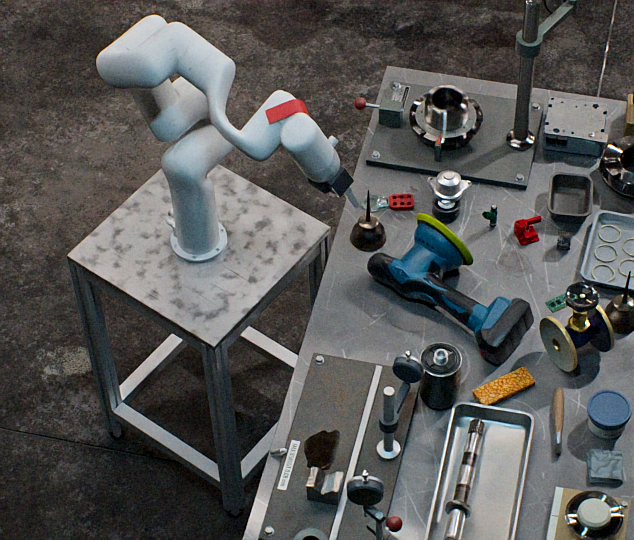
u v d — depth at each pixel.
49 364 4.474
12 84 5.134
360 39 5.218
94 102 5.077
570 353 3.249
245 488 4.220
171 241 3.771
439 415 3.264
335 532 3.083
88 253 3.768
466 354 3.353
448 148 3.670
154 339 4.517
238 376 4.434
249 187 3.879
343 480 3.132
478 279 3.471
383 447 3.183
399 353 3.359
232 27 5.266
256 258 3.747
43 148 4.964
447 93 3.674
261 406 4.373
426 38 5.213
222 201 3.854
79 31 5.273
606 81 5.078
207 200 3.625
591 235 3.504
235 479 4.052
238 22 5.280
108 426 4.287
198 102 3.510
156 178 3.904
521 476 3.144
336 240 3.545
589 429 3.235
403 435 3.221
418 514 3.128
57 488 4.233
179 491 4.219
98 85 5.122
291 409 3.281
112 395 4.168
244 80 5.119
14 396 4.412
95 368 4.089
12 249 4.725
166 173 3.555
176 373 4.445
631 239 3.520
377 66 5.142
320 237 3.781
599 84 5.077
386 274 3.412
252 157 3.208
